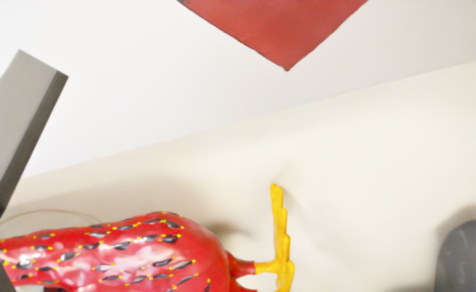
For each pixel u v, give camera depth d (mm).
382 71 448
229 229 518
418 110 493
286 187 507
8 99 125
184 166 482
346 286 569
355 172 511
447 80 484
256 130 478
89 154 442
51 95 131
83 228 464
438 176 527
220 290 475
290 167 499
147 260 459
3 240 463
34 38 397
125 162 472
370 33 433
